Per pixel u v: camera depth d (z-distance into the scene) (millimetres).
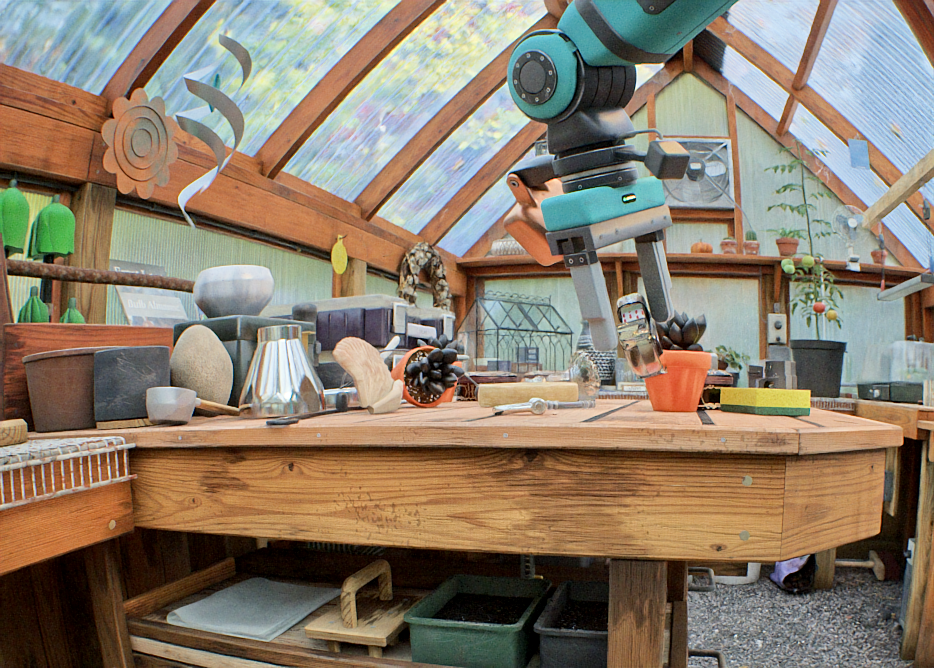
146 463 606
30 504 453
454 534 553
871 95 1981
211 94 846
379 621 683
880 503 593
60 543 491
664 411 730
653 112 2934
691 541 519
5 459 426
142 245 1191
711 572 1093
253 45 1164
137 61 894
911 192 2154
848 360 3032
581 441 506
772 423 545
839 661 1987
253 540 1042
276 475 576
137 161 965
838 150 2643
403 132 1972
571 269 522
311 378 706
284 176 1617
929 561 1819
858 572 2963
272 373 677
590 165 484
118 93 911
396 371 869
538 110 473
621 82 467
